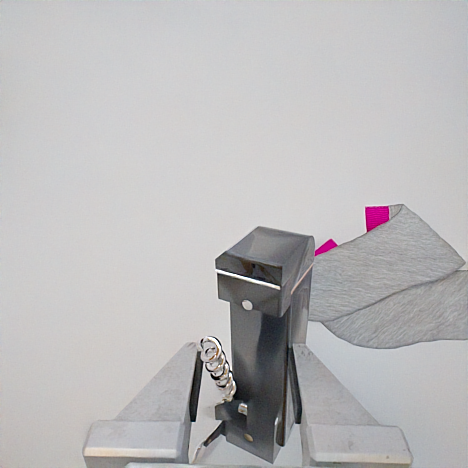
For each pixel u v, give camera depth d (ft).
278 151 1.286
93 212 1.270
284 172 1.258
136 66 1.465
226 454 0.997
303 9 1.487
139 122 1.376
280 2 1.510
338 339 1.068
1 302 1.192
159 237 1.219
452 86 1.312
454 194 1.181
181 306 1.138
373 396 1.013
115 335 1.126
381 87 1.336
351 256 1.130
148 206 1.260
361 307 1.078
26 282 1.207
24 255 1.239
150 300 1.153
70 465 1.020
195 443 1.012
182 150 1.321
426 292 1.083
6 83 1.494
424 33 1.398
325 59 1.397
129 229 1.238
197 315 1.125
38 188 1.320
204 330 1.109
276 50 1.431
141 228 1.235
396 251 1.115
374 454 0.364
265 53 1.431
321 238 1.171
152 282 1.171
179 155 1.315
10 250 1.250
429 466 0.949
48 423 1.060
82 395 1.078
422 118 1.280
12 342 1.146
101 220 1.257
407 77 1.340
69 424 1.055
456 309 1.061
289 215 1.206
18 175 1.345
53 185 1.319
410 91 1.320
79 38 1.540
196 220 1.228
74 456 1.027
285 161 1.271
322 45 1.420
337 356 1.054
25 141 1.392
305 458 0.397
